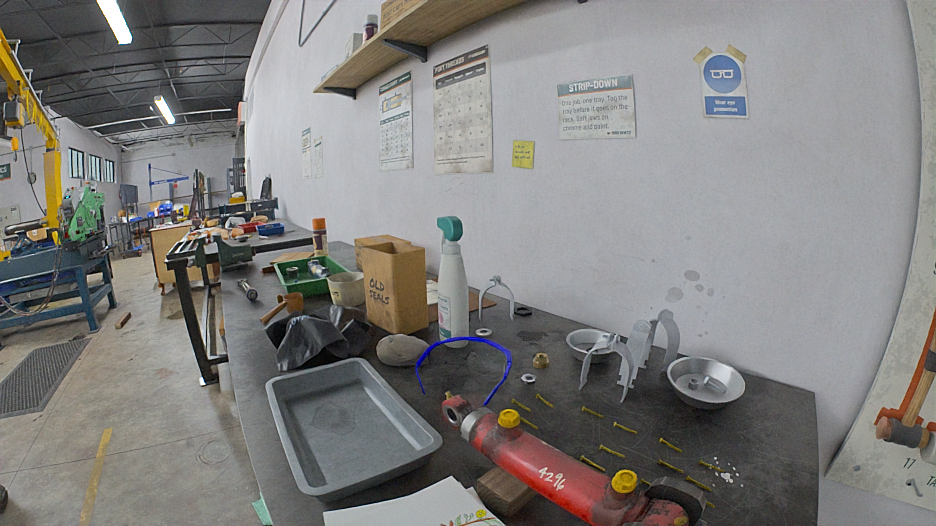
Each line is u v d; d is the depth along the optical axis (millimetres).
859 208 299
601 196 759
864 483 230
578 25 691
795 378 419
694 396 401
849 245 324
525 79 860
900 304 230
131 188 6314
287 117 3114
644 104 623
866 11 184
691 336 619
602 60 672
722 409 402
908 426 170
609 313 787
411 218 1423
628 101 649
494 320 841
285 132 3229
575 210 824
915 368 190
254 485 1105
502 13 861
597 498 233
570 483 257
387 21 1000
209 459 1182
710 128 520
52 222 1943
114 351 1941
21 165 3418
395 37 1045
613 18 615
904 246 228
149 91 5782
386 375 598
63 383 1294
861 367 299
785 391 388
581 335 668
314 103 2316
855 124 275
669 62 549
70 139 5144
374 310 810
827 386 357
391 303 746
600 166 746
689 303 619
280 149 3511
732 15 404
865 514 215
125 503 728
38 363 1359
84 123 5716
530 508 303
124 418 1243
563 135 805
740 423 358
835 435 325
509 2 795
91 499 644
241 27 4430
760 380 442
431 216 1309
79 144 5786
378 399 510
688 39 498
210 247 1950
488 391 547
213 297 3545
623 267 742
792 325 430
